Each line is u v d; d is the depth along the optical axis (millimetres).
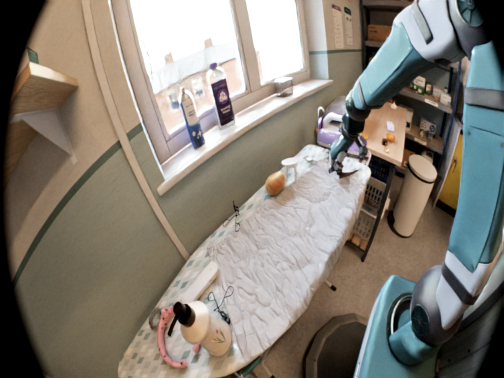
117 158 354
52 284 191
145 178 431
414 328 139
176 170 516
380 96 238
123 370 227
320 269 367
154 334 316
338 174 580
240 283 396
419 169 848
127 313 467
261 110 734
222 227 549
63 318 217
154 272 537
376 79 225
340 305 996
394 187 1558
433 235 975
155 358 269
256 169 777
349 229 436
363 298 963
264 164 805
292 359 842
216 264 449
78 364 240
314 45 944
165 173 529
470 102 51
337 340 672
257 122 666
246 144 692
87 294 319
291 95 829
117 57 266
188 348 293
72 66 168
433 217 1085
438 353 114
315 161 684
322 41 882
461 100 688
